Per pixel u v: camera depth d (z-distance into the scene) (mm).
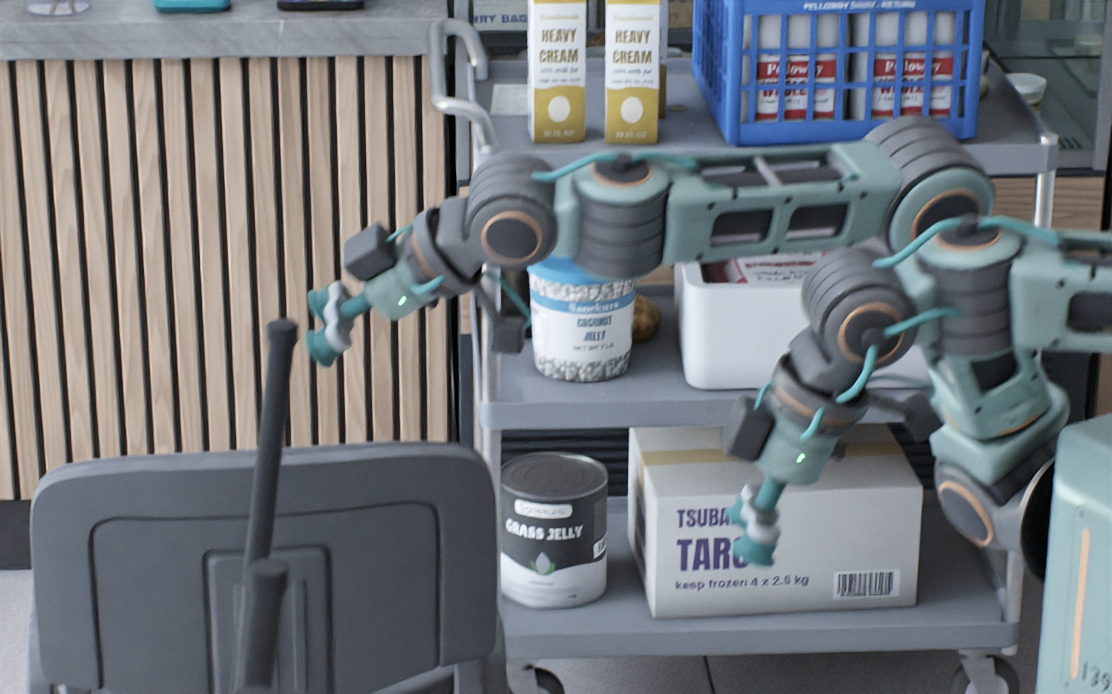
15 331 4005
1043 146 3368
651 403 3474
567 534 3670
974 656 3664
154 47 3811
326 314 1991
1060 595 2149
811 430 1755
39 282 3978
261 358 4046
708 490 3637
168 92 3877
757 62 3370
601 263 1916
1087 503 2102
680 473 3691
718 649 3619
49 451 4083
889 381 3560
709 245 1938
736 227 1949
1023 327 1733
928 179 1970
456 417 4354
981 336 1737
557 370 3587
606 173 1897
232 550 2638
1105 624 2107
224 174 3944
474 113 3316
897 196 1975
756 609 3696
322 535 2640
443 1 3911
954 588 3775
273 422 1869
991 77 3736
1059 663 2168
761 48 3364
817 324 1729
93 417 4081
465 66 3878
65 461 4092
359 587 2687
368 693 2765
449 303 4041
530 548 3683
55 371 4034
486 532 2701
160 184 3931
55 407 4056
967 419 2158
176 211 3947
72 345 4019
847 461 3730
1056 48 4330
